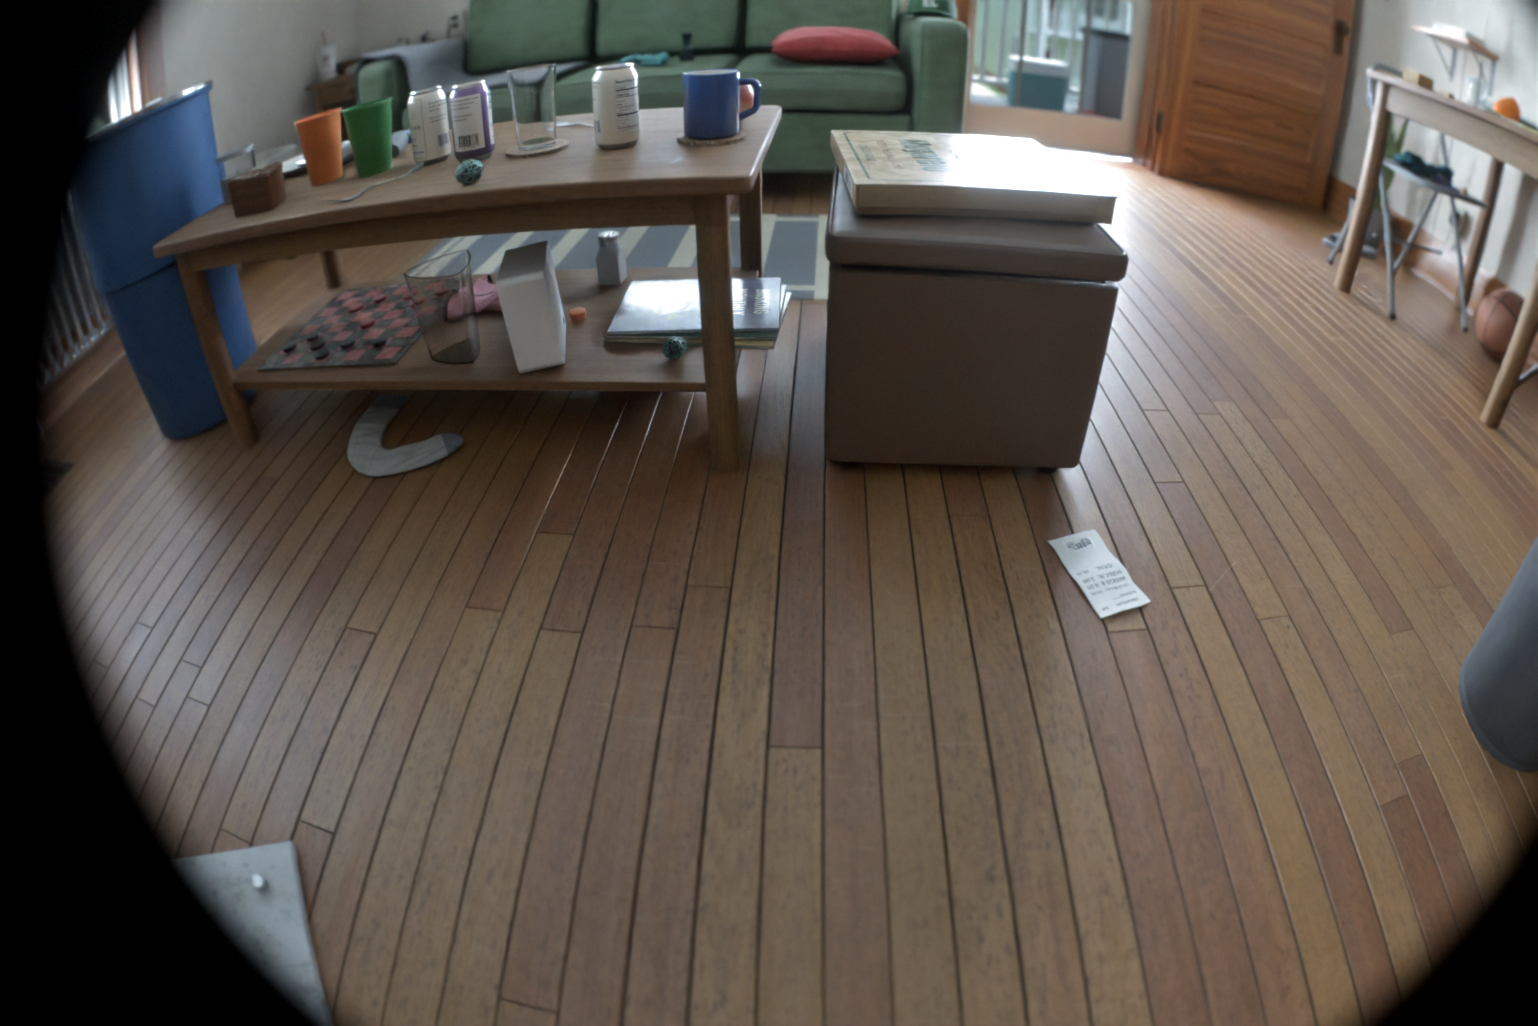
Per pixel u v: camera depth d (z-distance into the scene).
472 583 0.842
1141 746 0.679
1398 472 1.100
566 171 0.839
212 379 0.951
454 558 0.876
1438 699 0.665
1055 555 0.937
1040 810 0.621
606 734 0.683
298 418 1.134
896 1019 0.439
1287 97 2.587
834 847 0.590
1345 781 0.597
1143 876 0.546
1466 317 1.755
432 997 0.391
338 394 1.212
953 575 0.904
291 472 0.995
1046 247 0.871
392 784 0.578
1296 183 2.794
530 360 0.999
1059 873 0.559
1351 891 0.478
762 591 0.872
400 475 1.015
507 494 0.997
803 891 0.549
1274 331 1.594
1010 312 0.917
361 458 1.025
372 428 1.098
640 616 0.825
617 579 0.873
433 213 0.836
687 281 1.266
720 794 0.633
